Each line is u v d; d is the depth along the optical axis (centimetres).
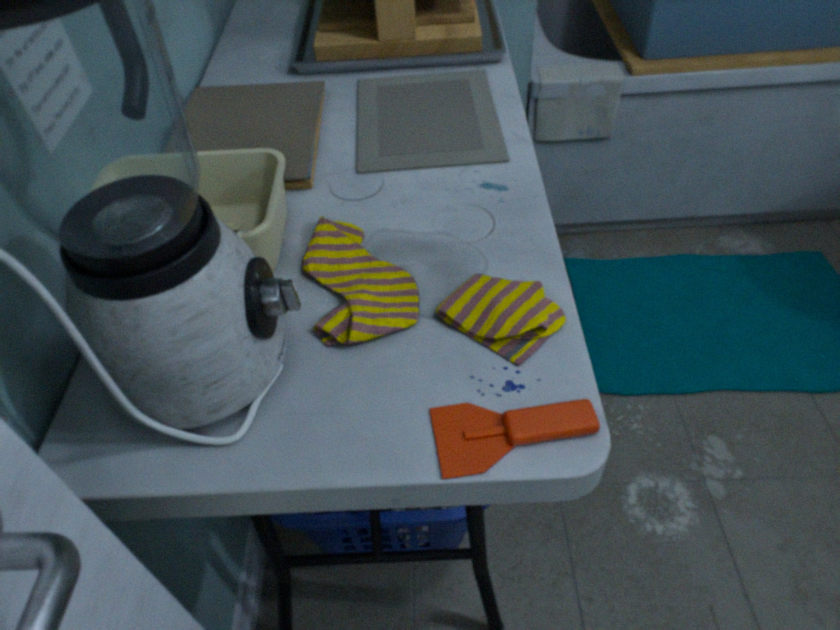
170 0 94.9
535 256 69.3
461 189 78.3
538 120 155.2
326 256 69.7
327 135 88.5
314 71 100.7
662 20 140.7
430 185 79.2
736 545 122.0
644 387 146.6
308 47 107.4
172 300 47.2
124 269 45.3
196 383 51.3
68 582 27.2
